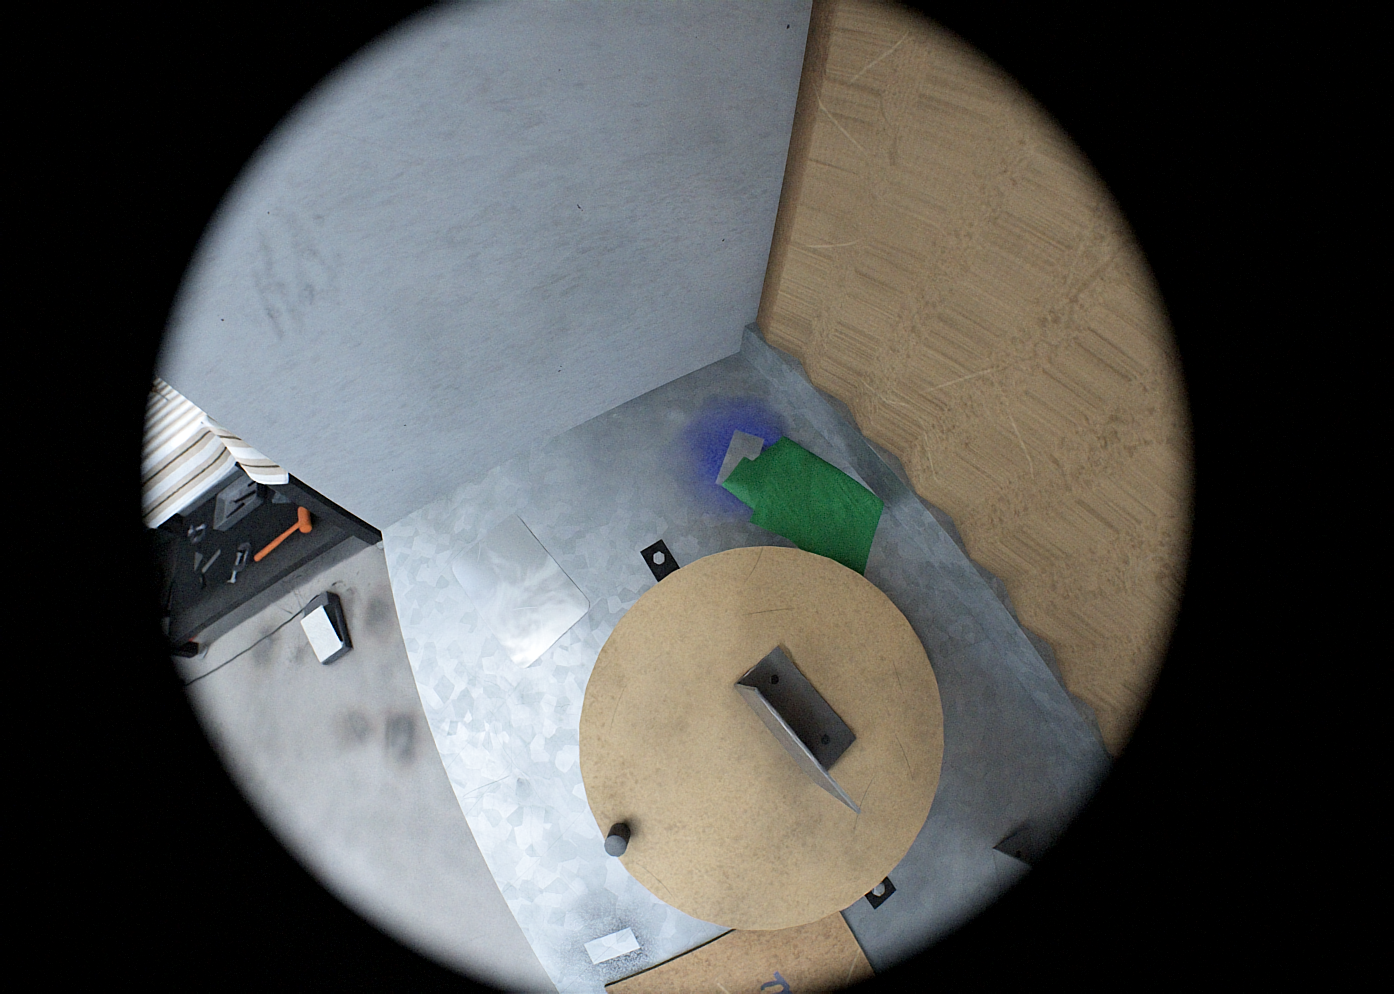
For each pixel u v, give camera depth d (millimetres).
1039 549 249
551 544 386
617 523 399
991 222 175
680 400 484
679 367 487
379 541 1225
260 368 189
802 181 288
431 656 323
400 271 213
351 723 933
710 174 283
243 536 1063
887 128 200
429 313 251
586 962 189
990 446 259
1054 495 218
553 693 312
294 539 1066
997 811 233
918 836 233
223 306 147
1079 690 230
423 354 274
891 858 204
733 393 490
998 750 263
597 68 174
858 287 305
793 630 307
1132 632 184
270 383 201
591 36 155
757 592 325
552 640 335
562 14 138
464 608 350
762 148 281
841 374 393
